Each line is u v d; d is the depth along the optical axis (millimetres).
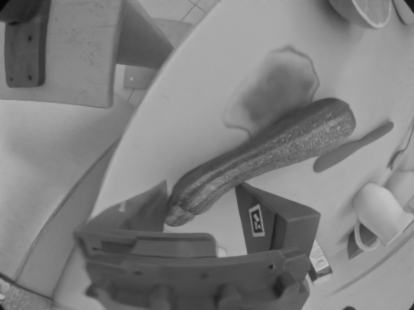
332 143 81
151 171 128
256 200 84
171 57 86
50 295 222
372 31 65
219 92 99
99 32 83
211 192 105
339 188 168
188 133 113
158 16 550
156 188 104
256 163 98
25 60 68
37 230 129
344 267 478
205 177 105
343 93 100
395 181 170
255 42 81
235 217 170
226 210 162
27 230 116
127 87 725
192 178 108
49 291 210
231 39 80
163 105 100
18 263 79
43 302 146
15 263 76
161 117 104
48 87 96
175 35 605
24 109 209
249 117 109
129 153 117
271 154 94
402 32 54
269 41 81
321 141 82
